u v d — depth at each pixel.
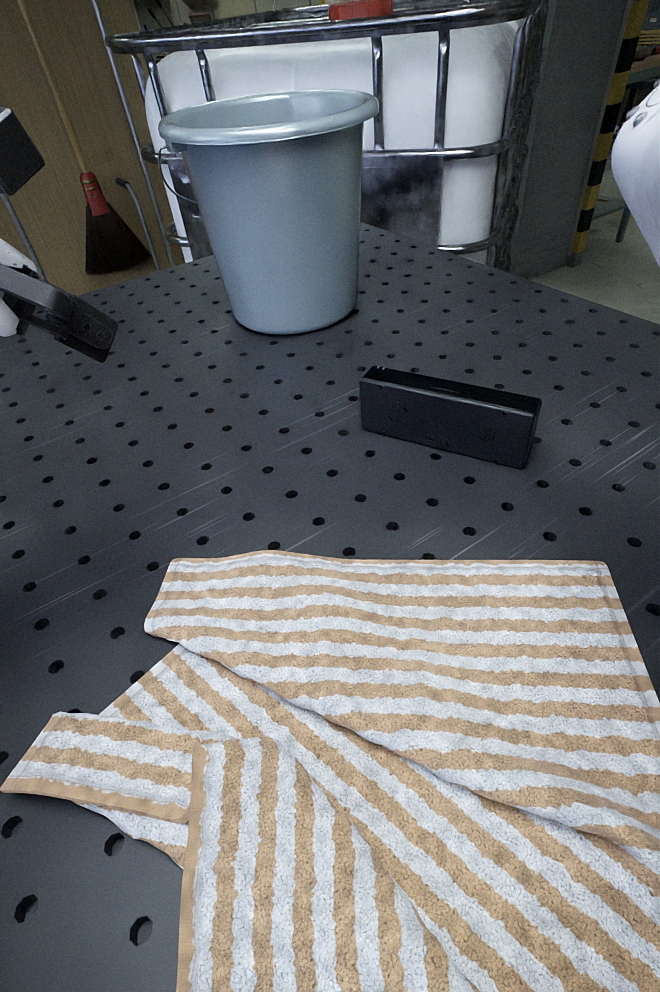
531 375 0.677
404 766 0.345
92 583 0.483
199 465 0.596
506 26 1.397
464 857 0.307
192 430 0.646
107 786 0.335
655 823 0.310
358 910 0.277
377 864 0.299
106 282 2.430
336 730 0.366
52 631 0.448
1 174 0.267
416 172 1.245
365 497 0.542
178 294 0.960
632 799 0.321
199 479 0.578
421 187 1.265
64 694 0.405
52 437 0.659
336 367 0.728
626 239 3.272
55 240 2.234
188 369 0.757
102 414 0.689
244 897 0.290
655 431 0.578
